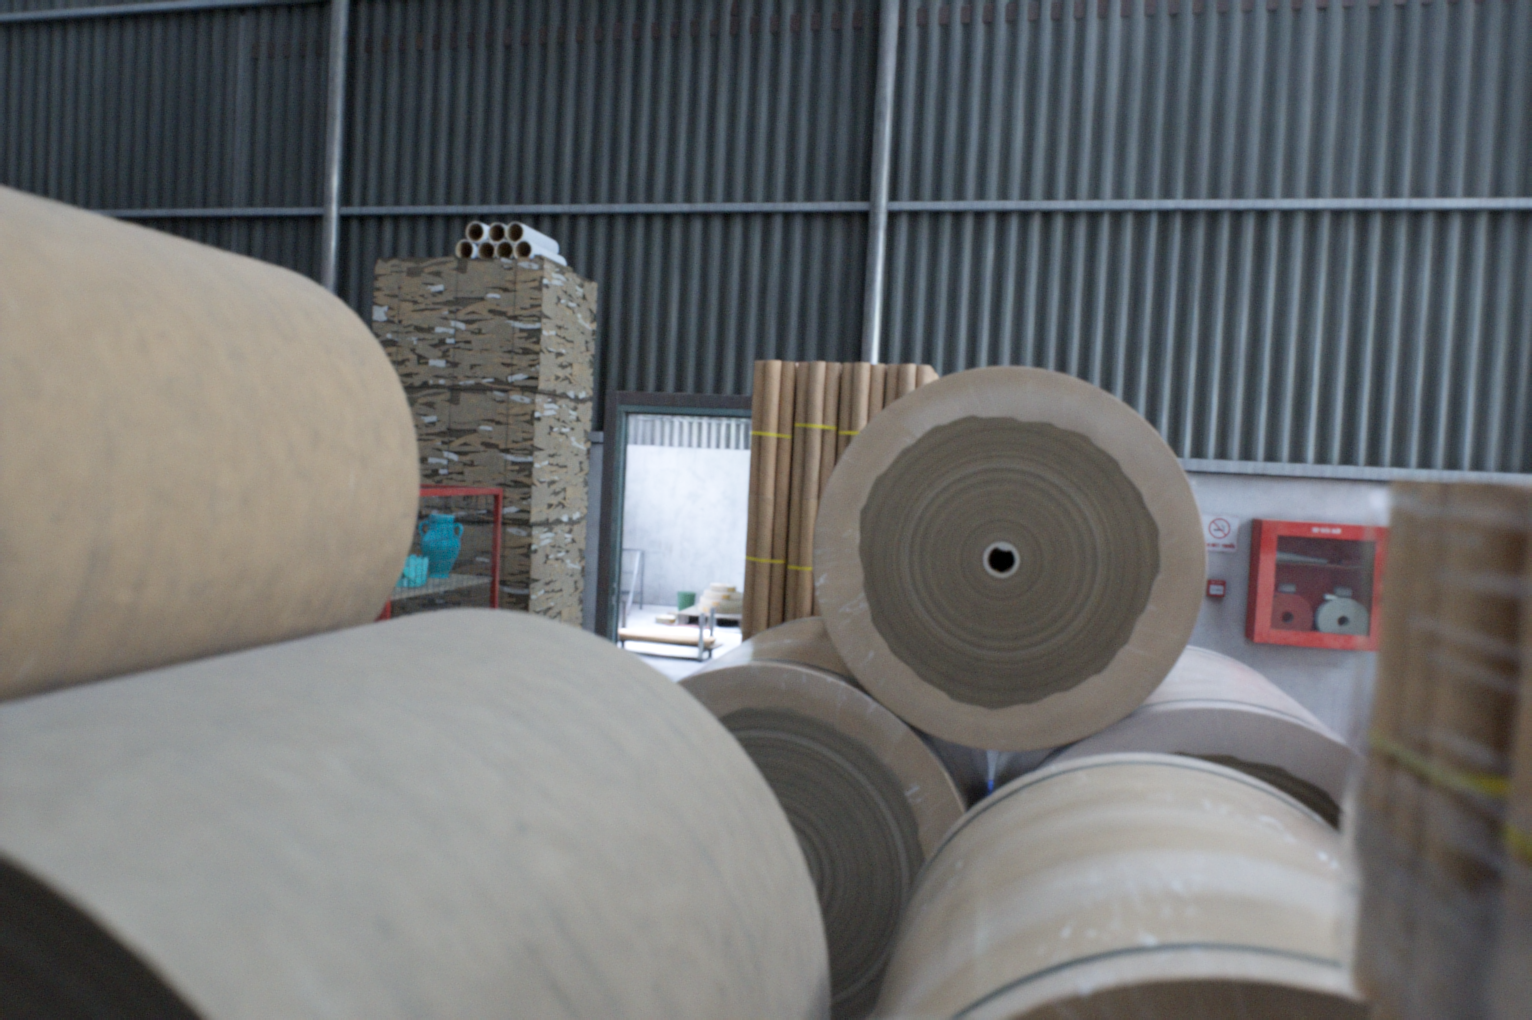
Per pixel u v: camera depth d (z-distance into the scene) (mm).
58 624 1475
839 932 2941
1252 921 1453
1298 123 5299
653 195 6113
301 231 6670
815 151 5884
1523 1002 824
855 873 2926
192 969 837
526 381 5468
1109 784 2145
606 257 6215
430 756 1314
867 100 5813
